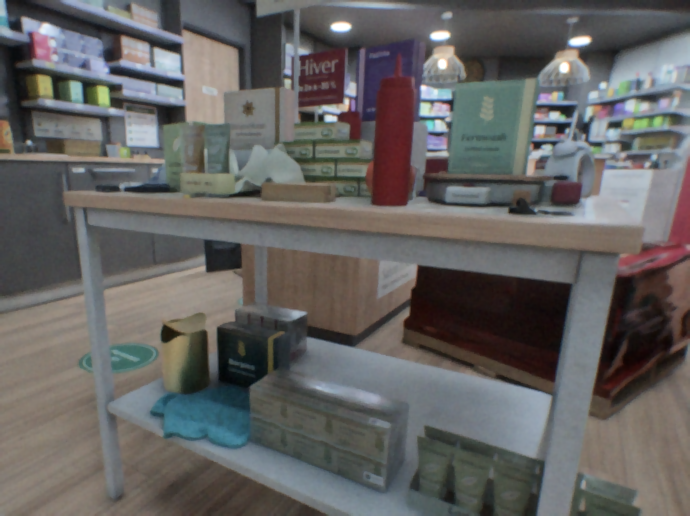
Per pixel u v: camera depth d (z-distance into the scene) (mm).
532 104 677
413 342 2179
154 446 1367
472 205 679
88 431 1441
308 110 5400
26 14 2817
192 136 802
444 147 6305
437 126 6251
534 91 672
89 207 915
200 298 2948
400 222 565
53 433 1428
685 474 1282
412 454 893
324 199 689
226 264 3514
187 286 3247
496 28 5169
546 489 551
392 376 1234
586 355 497
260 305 1430
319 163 903
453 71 6427
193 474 1244
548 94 6248
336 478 821
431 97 6127
